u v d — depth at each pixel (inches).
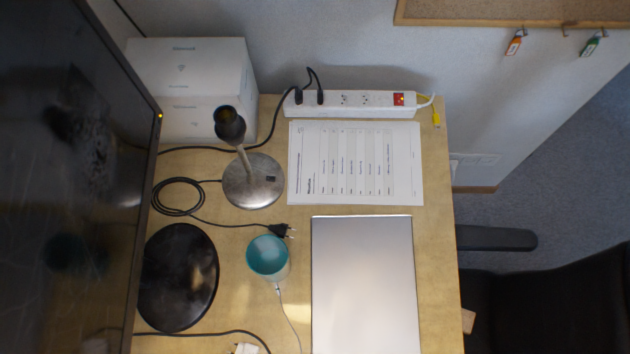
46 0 15.88
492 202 64.11
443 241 32.38
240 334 30.56
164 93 27.96
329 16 30.35
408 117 35.22
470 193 64.57
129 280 23.28
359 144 34.74
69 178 17.60
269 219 33.06
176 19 30.78
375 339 29.69
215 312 31.03
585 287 27.01
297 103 34.00
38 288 15.72
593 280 26.45
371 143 34.76
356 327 29.94
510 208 63.80
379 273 31.04
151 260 31.38
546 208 63.73
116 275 21.79
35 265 15.54
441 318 30.72
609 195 64.22
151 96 25.67
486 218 63.38
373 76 37.23
